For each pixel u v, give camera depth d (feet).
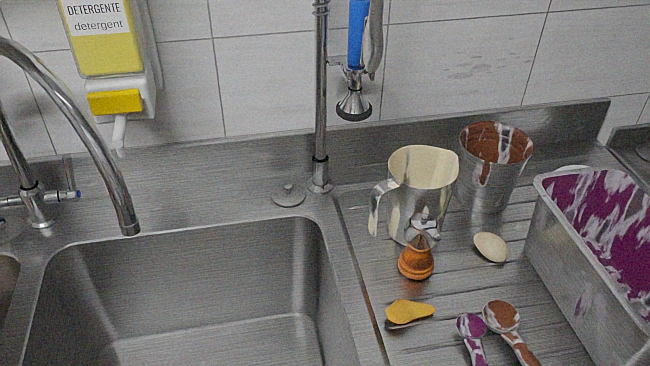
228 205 3.382
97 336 3.570
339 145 3.539
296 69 3.175
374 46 1.848
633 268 2.918
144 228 3.224
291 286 3.719
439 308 2.838
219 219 3.288
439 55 3.304
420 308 2.775
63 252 3.122
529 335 2.720
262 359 3.613
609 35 3.457
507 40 3.331
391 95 3.423
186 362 3.590
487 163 3.083
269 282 3.651
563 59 3.507
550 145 3.890
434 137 3.654
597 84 3.697
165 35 2.892
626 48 3.550
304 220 3.345
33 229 3.208
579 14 3.313
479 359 2.519
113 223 3.253
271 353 3.647
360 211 3.384
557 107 3.698
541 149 3.853
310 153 3.534
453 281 2.974
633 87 3.779
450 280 2.979
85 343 3.447
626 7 3.347
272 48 3.060
